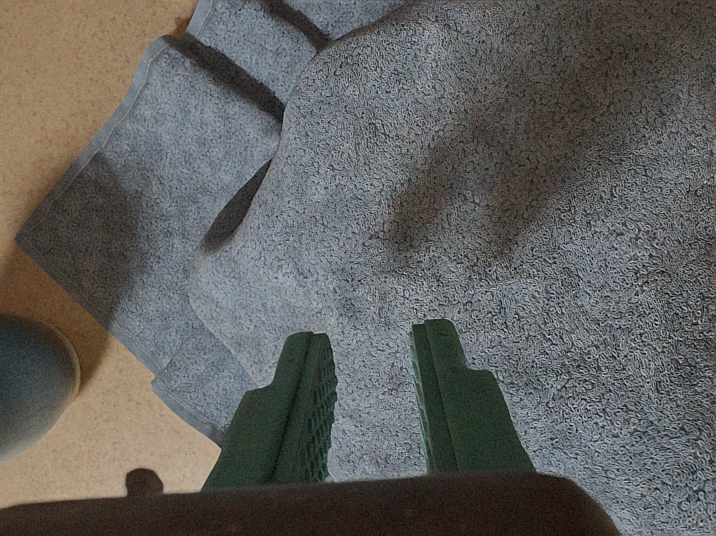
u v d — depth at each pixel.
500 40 0.138
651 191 0.130
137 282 0.263
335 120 0.142
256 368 0.184
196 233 0.257
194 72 0.238
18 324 0.243
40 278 0.272
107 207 0.261
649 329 0.125
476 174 0.141
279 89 0.246
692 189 0.129
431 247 0.141
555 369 0.130
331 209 0.146
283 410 0.083
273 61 0.242
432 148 0.142
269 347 0.179
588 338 0.129
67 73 0.261
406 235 0.143
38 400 0.232
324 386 0.100
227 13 0.238
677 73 0.131
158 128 0.253
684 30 0.131
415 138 0.142
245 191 0.212
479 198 0.140
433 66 0.140
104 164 0.259
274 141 0.237
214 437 0.258
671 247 0.128
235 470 0.071
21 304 0.275
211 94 0.238
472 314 0.138
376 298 0.143
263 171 0.220
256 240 0.158
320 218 0.147
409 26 0.141
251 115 0.238
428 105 0.141
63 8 0.258
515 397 0.133
